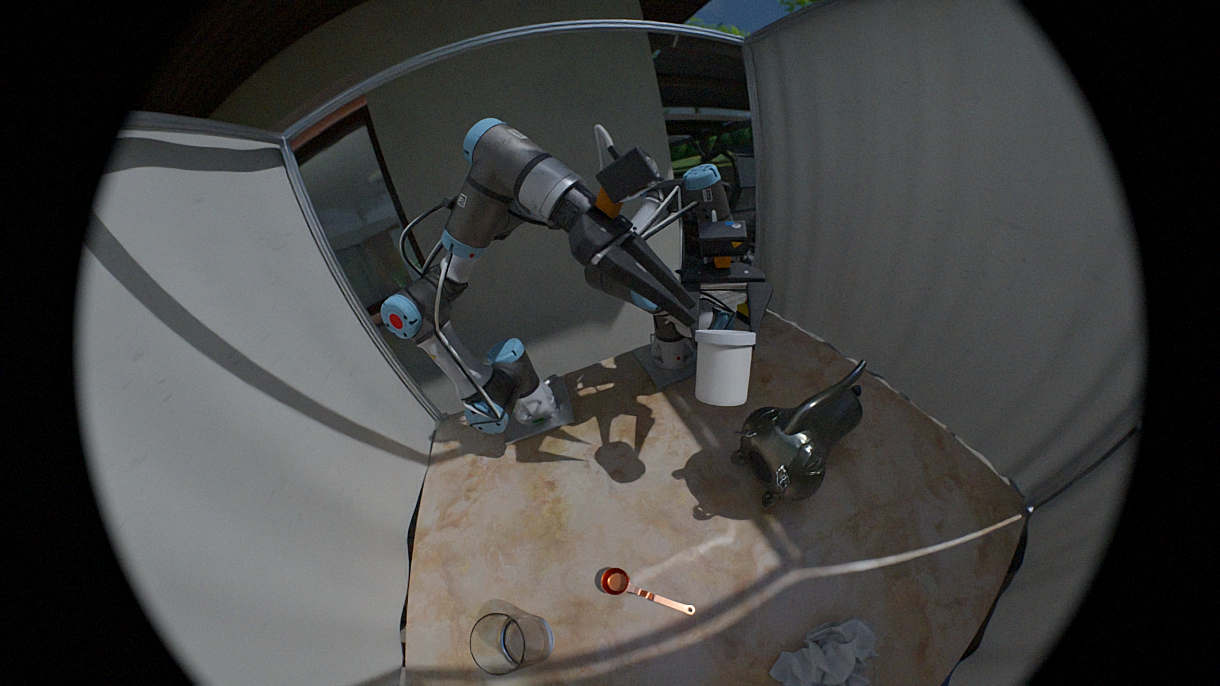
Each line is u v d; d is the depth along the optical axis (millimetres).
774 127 492
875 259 406
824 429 289
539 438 589
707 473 435
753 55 398
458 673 183
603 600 287
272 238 235
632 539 364
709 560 308
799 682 121
